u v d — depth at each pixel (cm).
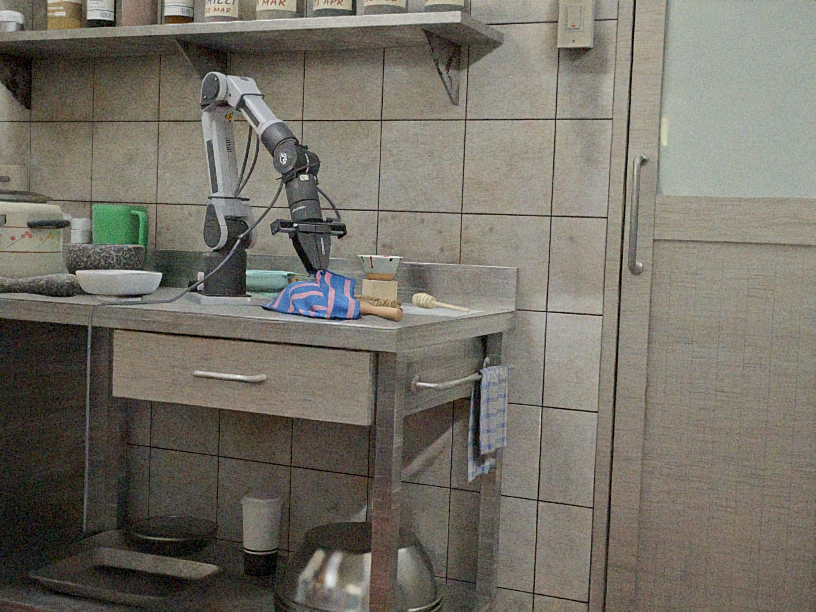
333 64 257.1
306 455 263.8
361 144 255.0
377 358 190.5
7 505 249.5
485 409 209.2
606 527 234.9
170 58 275.2
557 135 236.3
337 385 191.2
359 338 187.6
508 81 240.2
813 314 218.4
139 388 208.0
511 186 240.8
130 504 285.2
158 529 269.7
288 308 205.5
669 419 230.5
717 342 225.8
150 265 276.7
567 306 236.8
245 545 247.3
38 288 225.0
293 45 253.2
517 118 239.8
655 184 228.7
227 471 272.9
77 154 287.8
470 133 244.2
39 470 258.0
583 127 234.0
